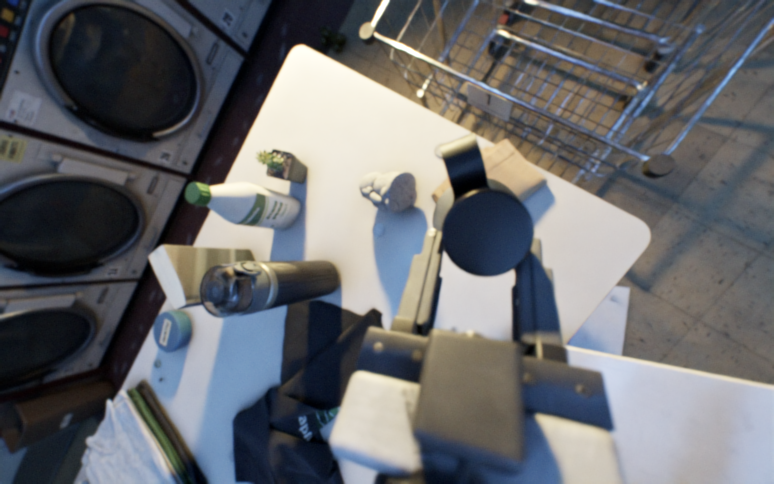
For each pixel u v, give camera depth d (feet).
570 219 1.341
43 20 3.369
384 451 0.307
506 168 1.389
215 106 5.585
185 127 5.385
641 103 2.474
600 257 1.298
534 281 0.461
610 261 1.284
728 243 3.242
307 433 1.736
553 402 0.315
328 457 1.674
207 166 6.096
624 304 3.520
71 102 3.928
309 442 1.709
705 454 1.072
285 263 1.342
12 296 4.755
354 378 0.369
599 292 1.296
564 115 3.831
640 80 3.556
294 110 1.900
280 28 5.512
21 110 3.713
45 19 3.375
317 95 1.841
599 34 3.717
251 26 5.280
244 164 2.038
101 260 5.423
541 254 0.503
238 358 2.015
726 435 1.053
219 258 1.720
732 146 3.250
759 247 3.154
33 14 3.377
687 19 2.780
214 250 1.726
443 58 3.077
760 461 1.021
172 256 1.465
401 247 1.622
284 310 1.889
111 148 4.682
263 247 1.962
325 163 1.808
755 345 3.146
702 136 3.341
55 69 3.682
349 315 1.716
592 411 0.304
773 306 3.106
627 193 3.574
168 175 5.639
